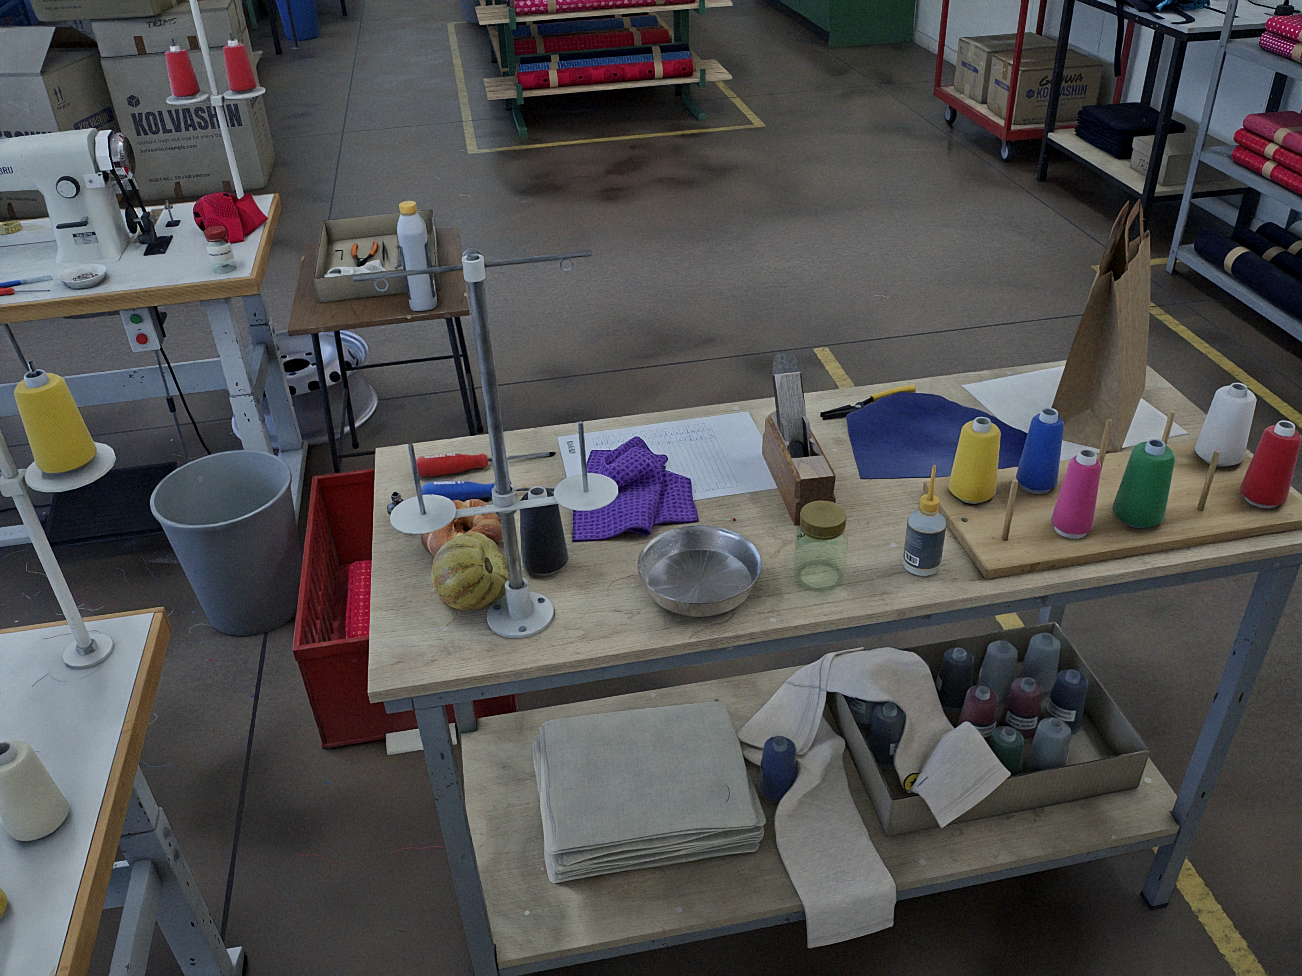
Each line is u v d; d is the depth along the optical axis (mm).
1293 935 1784
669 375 3442
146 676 1319
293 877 1950
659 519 1454
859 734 1789
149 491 2809
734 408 1697
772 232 4399
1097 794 1767
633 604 1322
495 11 5409
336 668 2084
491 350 1106
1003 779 1692
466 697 1261
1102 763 1722
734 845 1698
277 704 2309
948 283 3945
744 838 1687
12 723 1256
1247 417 1439
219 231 2293
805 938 1819
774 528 1438
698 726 1835
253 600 2430
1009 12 5813
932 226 4401
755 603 1316
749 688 2001
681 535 1378
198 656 2440
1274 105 3936
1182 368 3377
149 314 2335
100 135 2342
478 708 2212
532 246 4360
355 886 1931
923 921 1837
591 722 1848
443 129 5746
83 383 2861
